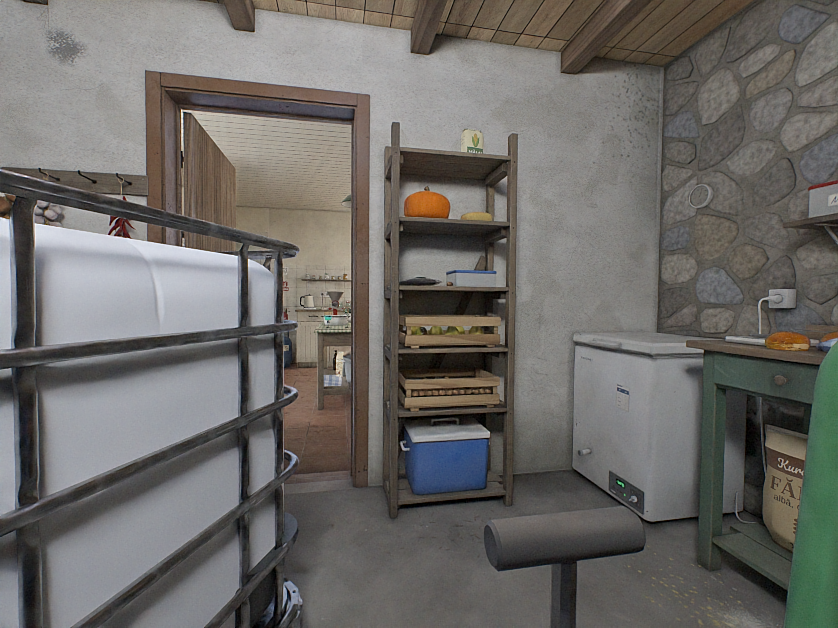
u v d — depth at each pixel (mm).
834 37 1564
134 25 1846
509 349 1902
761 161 1841
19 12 1757
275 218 6156
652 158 2405
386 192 2048
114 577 649
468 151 1928
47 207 1715
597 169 2335
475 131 1940
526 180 2250
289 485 2128
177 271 779
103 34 1823
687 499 1769
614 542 209
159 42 1868
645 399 1752
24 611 516
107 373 633
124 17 1837
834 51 1564
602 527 211
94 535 617
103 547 631
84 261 612
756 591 1372
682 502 1764
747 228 1898
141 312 689
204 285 835
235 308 919
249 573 975
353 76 2046
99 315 619
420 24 1879
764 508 1448
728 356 1383
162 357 731
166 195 1904
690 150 2206
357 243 2065
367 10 1953
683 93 2253
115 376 645
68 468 579
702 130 2144
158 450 698
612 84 2337
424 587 1379
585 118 2309
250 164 4192
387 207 2051
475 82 2174
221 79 1914
